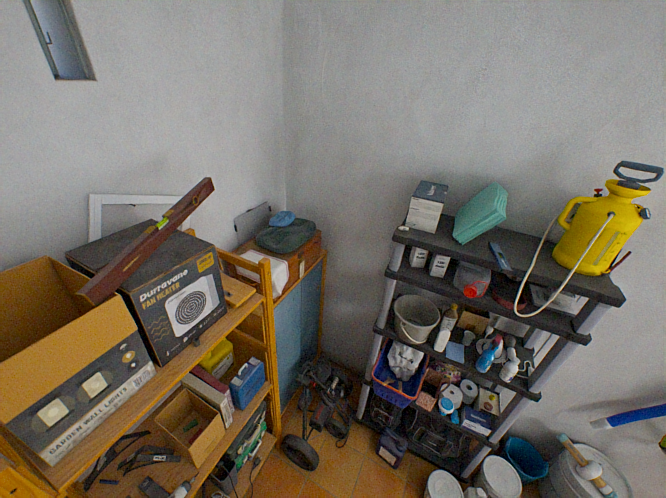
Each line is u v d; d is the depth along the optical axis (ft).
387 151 5.226
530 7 3.550
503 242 4.374
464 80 4.212
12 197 2.657
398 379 6.567
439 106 4.520
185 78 3.849
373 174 5.563
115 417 2.624
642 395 5.117
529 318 4.018
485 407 5.783
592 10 3.325
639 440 5.539
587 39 3.445
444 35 4.093
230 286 4.082
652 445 5.464
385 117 4.979
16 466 1.891
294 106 5.704
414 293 6.432
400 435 7.191
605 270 3.719
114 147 3.300
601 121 3.709
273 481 6.422
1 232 2.660
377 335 5.656
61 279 2.929
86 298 2.174
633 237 4.143
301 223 6.170
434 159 4.917
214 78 4.233
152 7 3.249
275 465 6.682
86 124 3.004
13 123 2.535
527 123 4.094
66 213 3.070
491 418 5.731
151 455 4.074
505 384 4.736
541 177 4.326
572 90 3.709
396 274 4.715
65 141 2.887
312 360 8.933
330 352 9.005
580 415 5.899
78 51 2.883
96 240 3.123
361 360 8.469
